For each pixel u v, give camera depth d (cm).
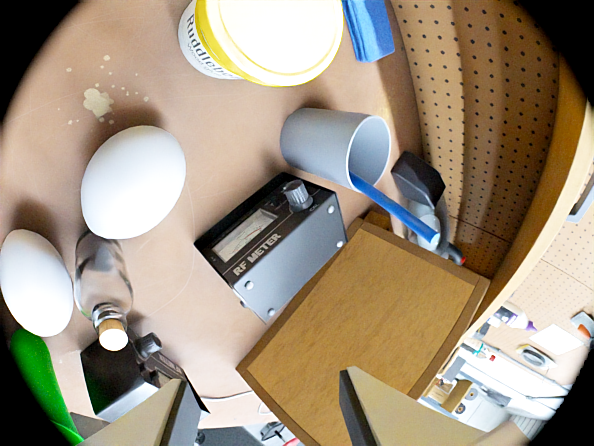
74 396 16.1
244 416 42.8
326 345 30.7
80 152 12.7
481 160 38.6
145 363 17.2
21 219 10.3
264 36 11.4
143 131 12.2
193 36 11.8
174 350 25.0
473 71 26.5
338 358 29.2
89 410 17.8
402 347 26.7
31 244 9.2
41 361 10.4
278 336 34.2
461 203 51.9
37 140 9.8
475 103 30.7
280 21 11.4
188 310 24.5
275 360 32.3
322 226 22.0
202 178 20.5
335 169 20.4
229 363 32.6
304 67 13.9
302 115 22.8
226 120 19.8
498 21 16.8
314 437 24.2
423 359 24.8
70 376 15.7
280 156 25.2
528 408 164.9
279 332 34.4
